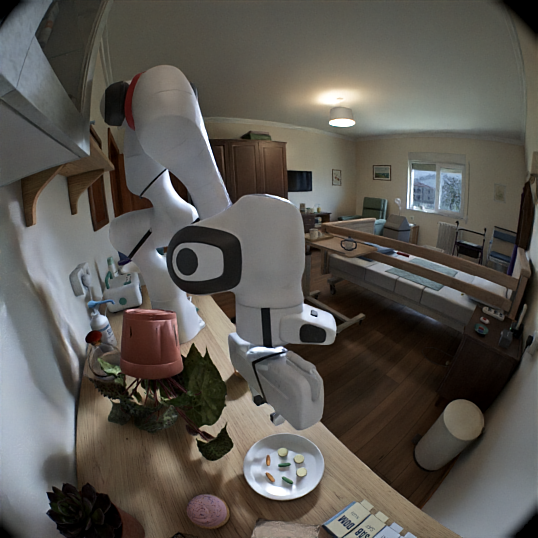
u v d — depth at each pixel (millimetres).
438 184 3284
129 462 262
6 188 223
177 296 591
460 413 610
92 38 156
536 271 716
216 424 370
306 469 269
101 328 538
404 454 792
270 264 241
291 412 232
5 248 233
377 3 471
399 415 1051
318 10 678
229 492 237
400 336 1778
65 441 242
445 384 939
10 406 140
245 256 249
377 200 4269
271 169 3260
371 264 2158
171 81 239
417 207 3883
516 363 532
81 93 206
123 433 320
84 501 101
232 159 2919
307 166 4224
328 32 922
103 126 1326
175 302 589
